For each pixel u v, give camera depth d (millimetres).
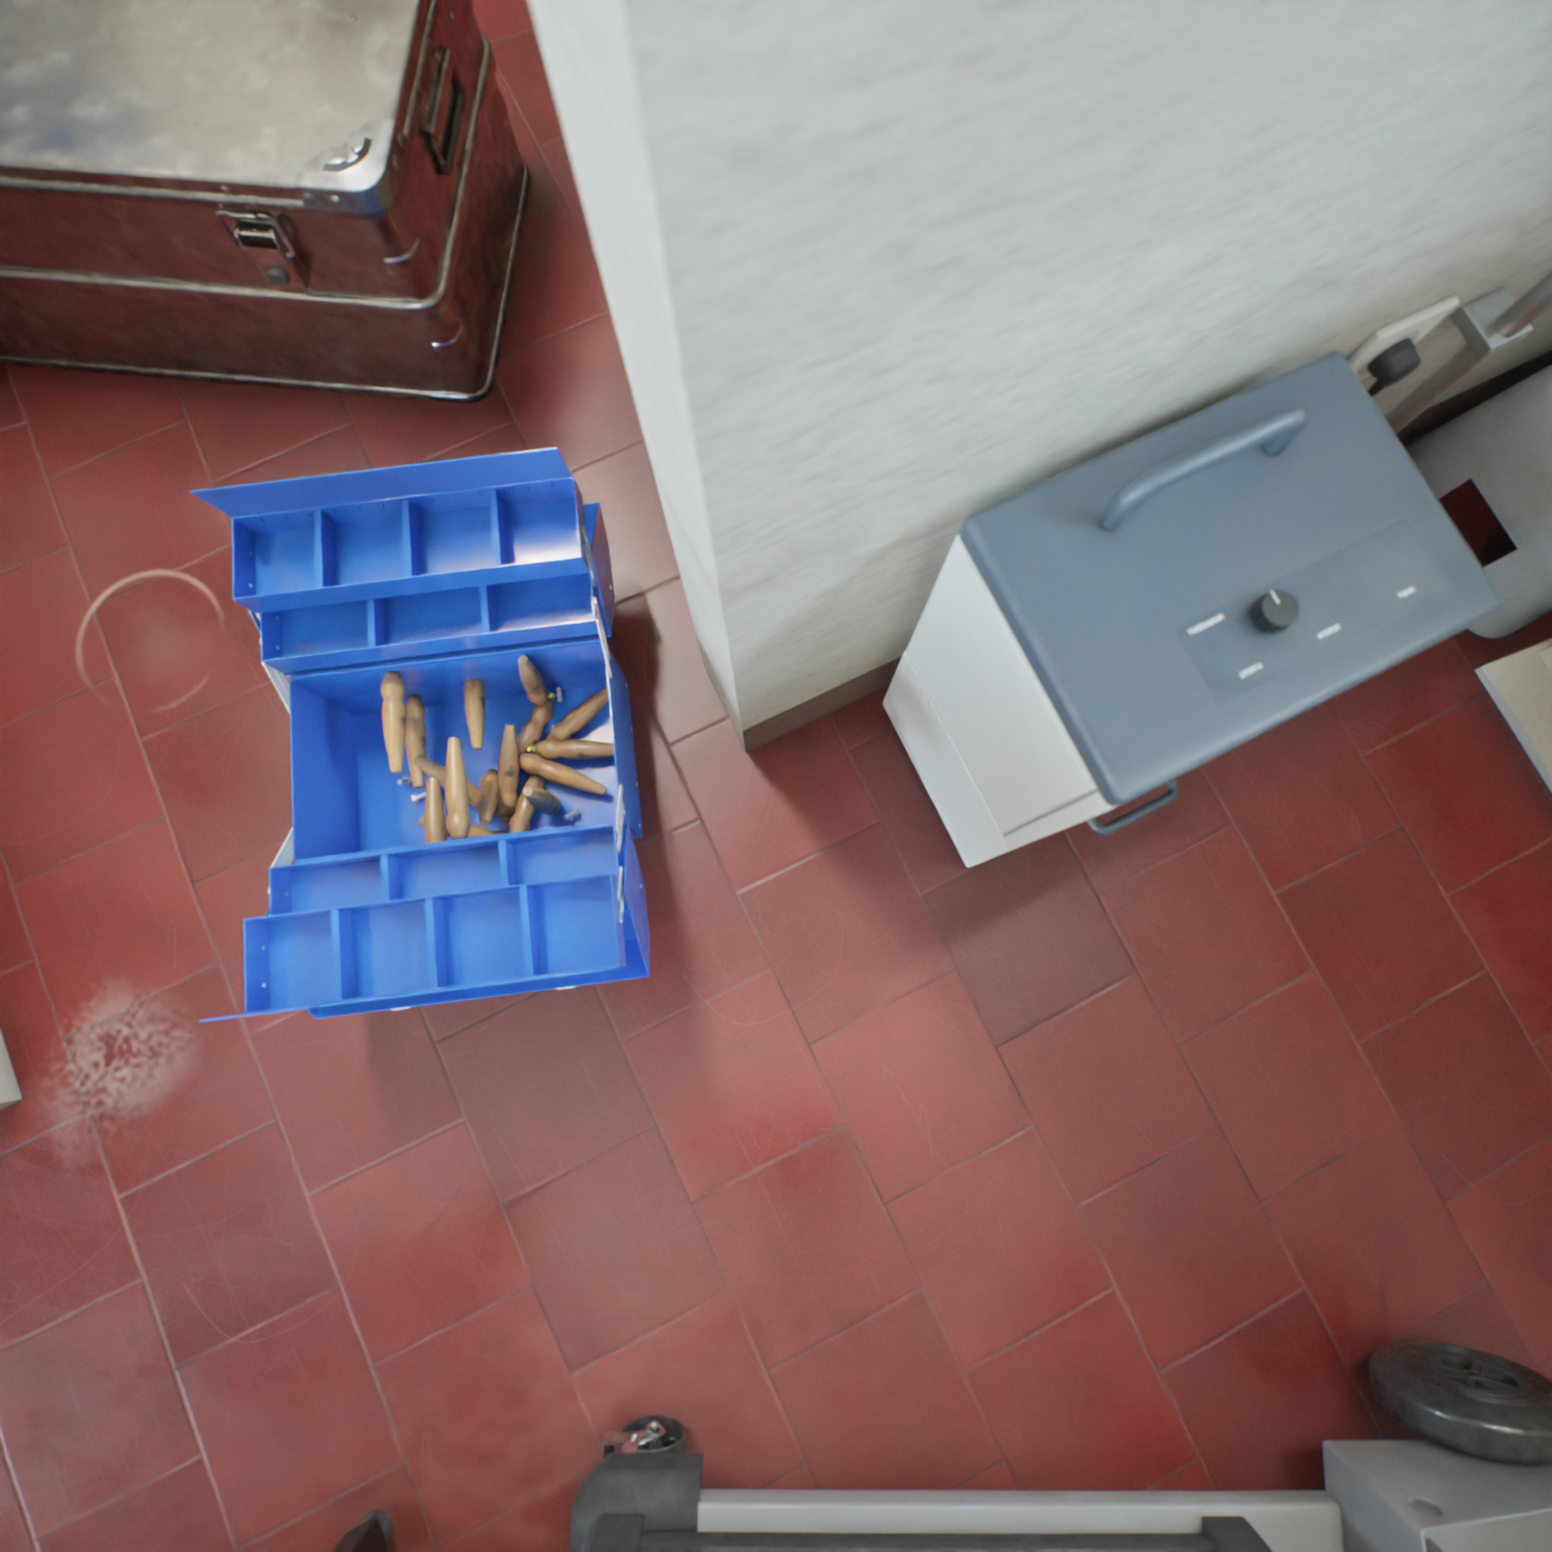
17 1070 1011
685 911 1054
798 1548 782
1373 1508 785
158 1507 932
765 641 733
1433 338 805
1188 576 604
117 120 836
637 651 1111
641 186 285
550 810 1031
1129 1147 1012
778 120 270
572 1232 988
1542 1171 1013
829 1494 839
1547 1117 1024
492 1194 994
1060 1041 1032
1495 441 1009
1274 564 607
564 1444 949
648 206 288
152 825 1063
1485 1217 1003
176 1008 1025
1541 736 1076
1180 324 534
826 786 1083
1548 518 991
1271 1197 1004
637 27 225
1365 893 1068
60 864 1054
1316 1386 969
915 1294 981
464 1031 1026
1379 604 602
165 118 837
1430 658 1124
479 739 1005
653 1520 816
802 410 432
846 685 1005
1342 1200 1004
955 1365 968
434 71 925
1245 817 1083
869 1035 1031
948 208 343
